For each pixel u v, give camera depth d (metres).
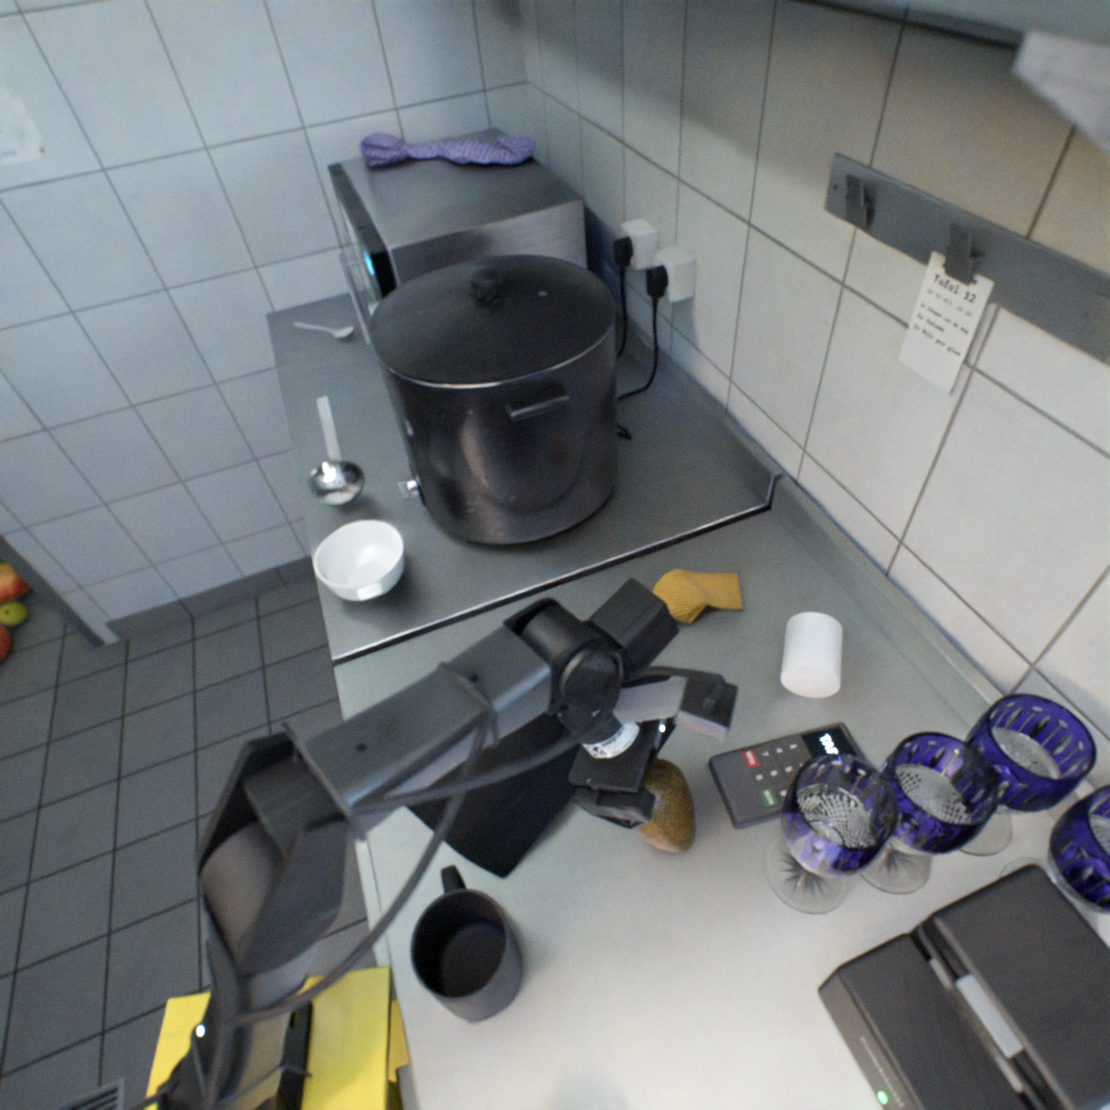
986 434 0.682
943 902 0.669
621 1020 0.628
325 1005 0.685
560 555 1.024
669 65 0.990
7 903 1.633
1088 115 0.310
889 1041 0.528
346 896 1.577
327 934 1.526
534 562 1.019
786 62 0.773
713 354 1.141
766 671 0.860
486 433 0.873
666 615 0.603
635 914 0.686
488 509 0.973
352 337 1.521
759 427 1.079
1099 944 0.526
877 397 0.809
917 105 0.635
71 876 1.664
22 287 1.441
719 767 0.759
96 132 1.317
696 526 1.040
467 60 1.459
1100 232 0.524
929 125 0.630
